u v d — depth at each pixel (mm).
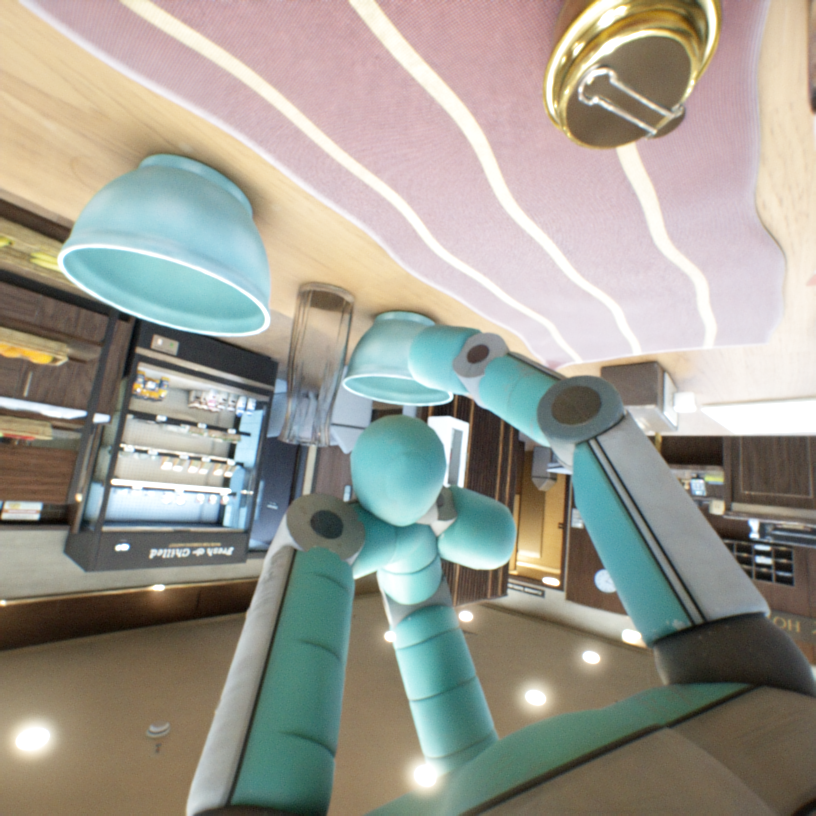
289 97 272
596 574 5310
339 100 271
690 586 78
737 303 458
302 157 321
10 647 3200
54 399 2929
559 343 631
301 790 63
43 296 2894
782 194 309
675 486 92
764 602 77
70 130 326
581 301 495
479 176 322
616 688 3829
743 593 76
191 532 3551
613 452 98
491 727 127
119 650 3461
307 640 81
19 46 264
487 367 135
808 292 429
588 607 5329
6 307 2755
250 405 4101
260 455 4004
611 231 367
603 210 343
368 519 114
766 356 596
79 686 2872
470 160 307
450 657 131
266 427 4058
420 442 101
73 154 351
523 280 466
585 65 186
